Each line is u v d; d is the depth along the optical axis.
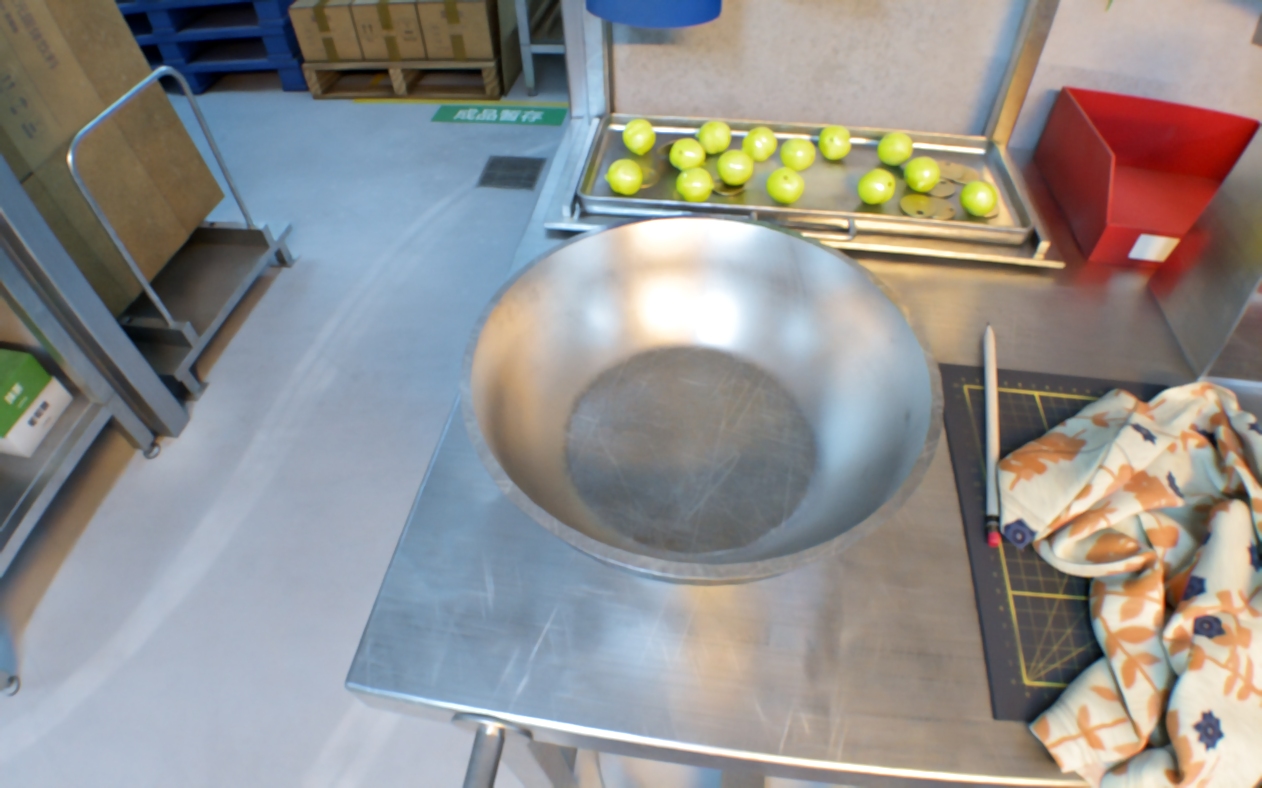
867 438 0.383
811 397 0.436
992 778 0.287
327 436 1.445
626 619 0.350
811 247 0.420
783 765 0.302
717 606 0.352
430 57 2.408
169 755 1.005
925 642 0.333
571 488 0.401
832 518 0.356
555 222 0.569
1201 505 0.364
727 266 0.458
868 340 0.404
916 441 0.328
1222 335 0.413
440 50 2.382
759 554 0.366
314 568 1.235
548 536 0.384
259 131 2.432
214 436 1.457
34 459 1.179
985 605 0.341
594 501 0.395
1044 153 0.614
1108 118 0.589
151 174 1.556
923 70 0.617
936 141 0.616
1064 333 0.475
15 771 0.963
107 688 1.078
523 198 2.030
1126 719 0.282
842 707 0.314
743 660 0.333
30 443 1.181
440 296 1.741
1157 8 0.523
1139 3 0.525
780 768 0.308
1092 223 0.522
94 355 1.253
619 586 0.362
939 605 0.346
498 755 0.322
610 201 0.557
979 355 0.464
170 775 0.983
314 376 1.567
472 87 2.527
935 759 0.295
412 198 2.057
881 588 0.354
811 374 0.438
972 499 0.384
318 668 1.107
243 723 1.044
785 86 0.655
